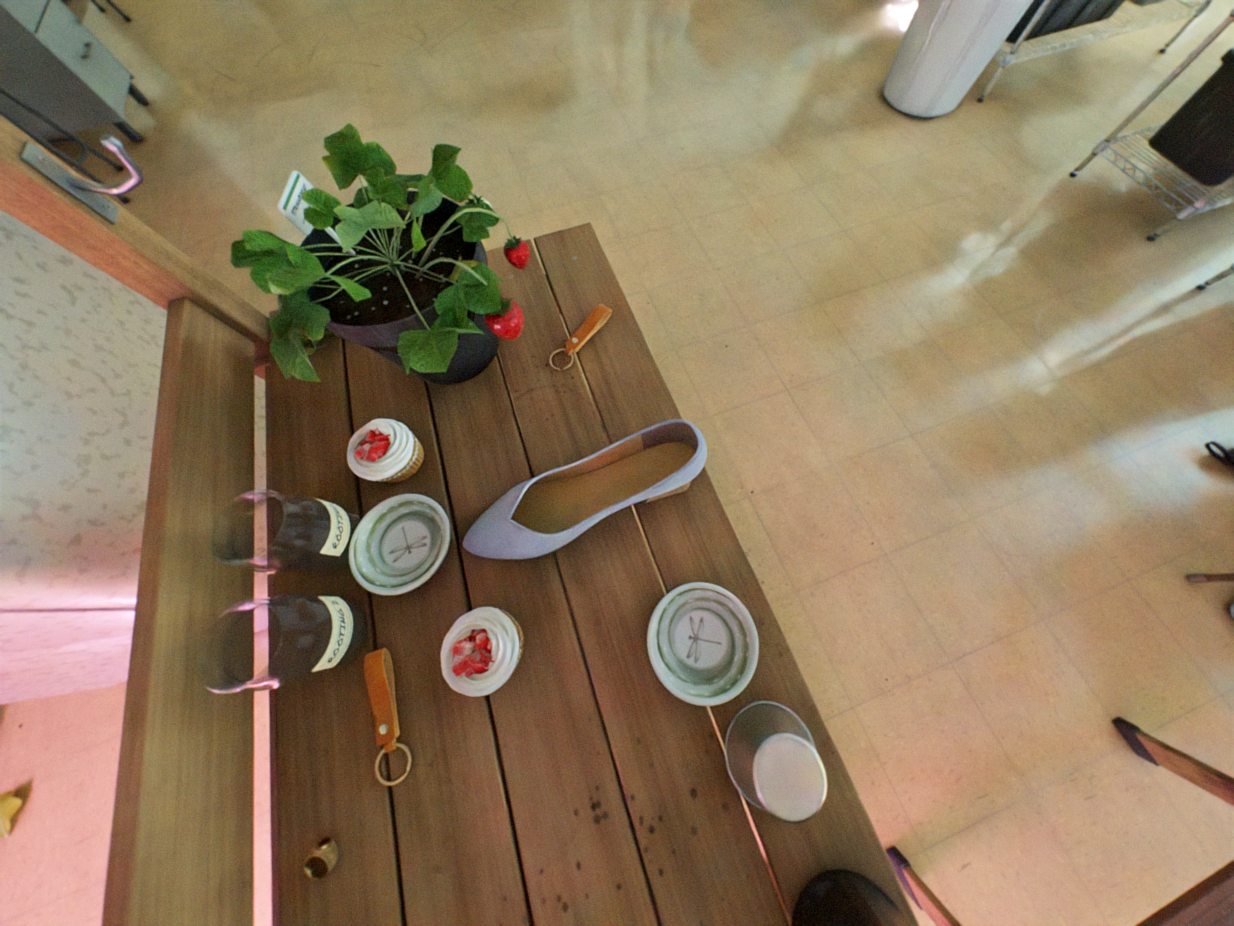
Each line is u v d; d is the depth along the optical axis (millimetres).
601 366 482
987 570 1169
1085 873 914
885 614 1129
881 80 2119
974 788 977
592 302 520
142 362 762
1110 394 1381
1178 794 965
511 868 308
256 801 995
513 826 323
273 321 335
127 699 283
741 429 1358
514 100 2117
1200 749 997
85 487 622
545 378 477
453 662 318
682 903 298
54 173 326
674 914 296
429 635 372
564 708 348
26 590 552
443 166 356
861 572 1174
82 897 933
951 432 1338
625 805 325
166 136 2057
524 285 533
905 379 1420
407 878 307
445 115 2078
